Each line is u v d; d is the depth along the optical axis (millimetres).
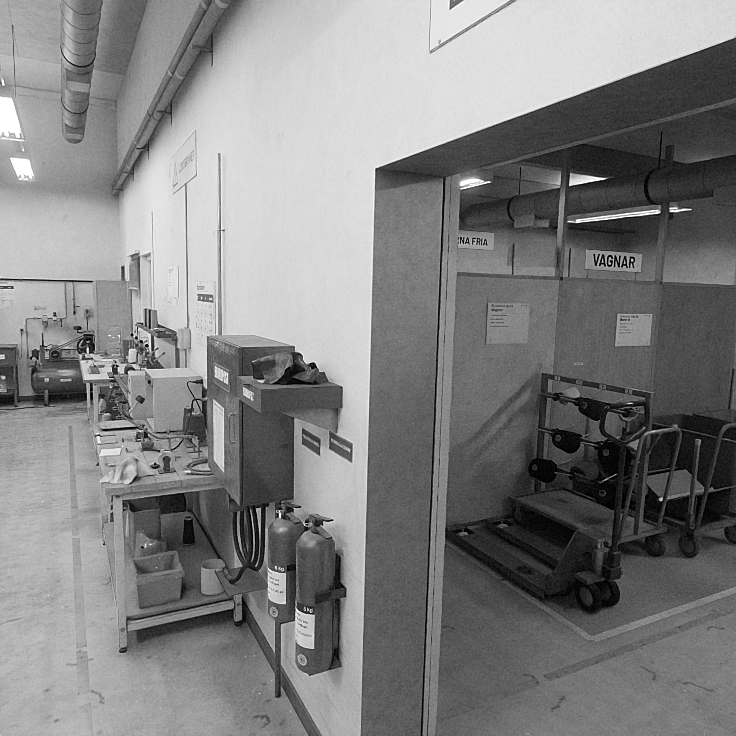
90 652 2978
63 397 9524
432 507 1990
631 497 4107
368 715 1981
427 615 2043
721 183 4283
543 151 4163
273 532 2280
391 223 1777
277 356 2042
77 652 2974
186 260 4435
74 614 3318
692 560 4208
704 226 7885
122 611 2954
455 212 1878
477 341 4538
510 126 1258
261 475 2457
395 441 1886
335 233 2046
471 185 5087
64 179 9137
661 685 2834
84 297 9483
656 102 1076
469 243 7802
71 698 2641
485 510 4801
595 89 1018
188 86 4201
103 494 4162
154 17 5491
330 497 2179
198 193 4033
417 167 1697
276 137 2556
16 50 7170
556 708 2660
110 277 9618
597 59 1031
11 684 2720
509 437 4815
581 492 5290
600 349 5160
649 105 1094
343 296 2008
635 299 5280
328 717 2285
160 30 5210
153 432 3917
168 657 2957
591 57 1042
